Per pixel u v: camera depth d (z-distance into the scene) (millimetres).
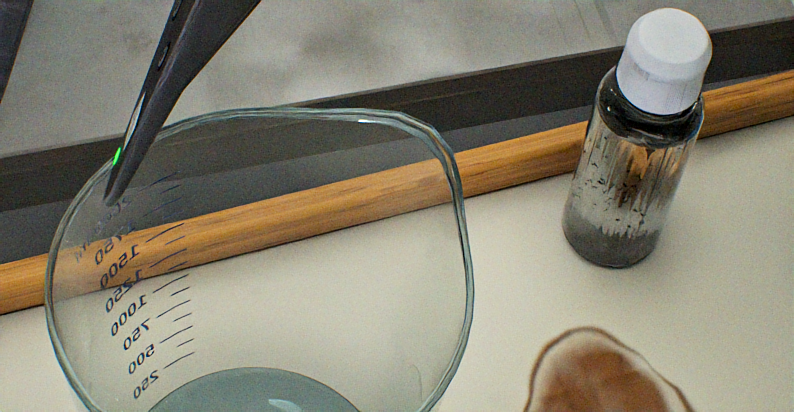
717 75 1027
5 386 823
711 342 864
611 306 870
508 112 1001
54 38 948
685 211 902
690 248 891
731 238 896
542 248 884
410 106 971
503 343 855
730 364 858
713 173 915
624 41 976
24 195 944
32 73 935
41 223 1437
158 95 467
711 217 901
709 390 850
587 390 844
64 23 954
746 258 890
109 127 921
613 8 988
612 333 862
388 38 965
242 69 947
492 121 1004
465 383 842
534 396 841
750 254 892
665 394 847
